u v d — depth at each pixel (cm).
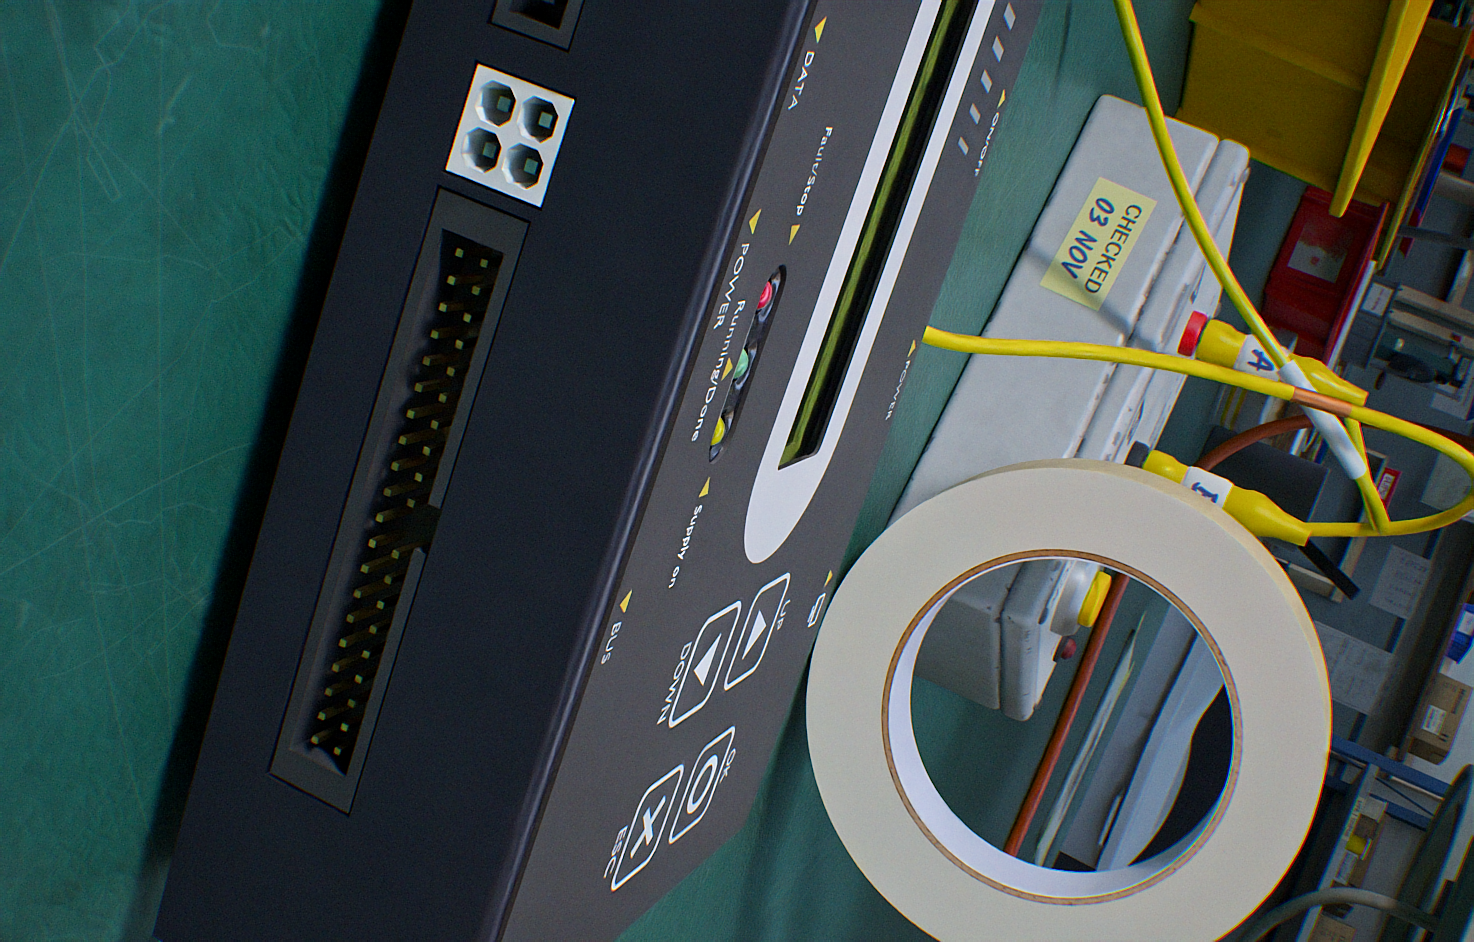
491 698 18.1
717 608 21.0
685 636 20.3
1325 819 592.9
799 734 48.7
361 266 17.9
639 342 17.1
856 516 25.4
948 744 75.2
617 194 17.0
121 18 14.7
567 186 17.2
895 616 45.2
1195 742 451.3
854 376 22.4
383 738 18.5
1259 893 43.3
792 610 24.2
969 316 47.6
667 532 18.3
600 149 17.0
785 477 21.4
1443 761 580.4
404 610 18.3
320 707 19.2
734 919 50.5
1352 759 592.5
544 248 17.3
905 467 47.7
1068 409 48.5
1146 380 48.7
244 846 19.2
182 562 18.7
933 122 21.4
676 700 20.9
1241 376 43.8
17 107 14.0
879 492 46.1
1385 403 637.9
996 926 45.4
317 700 19.1
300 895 19.1
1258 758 42.9
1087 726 142.2
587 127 17.0
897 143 21.5
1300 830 42.8
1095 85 50.9
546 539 17.7
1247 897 43.4
